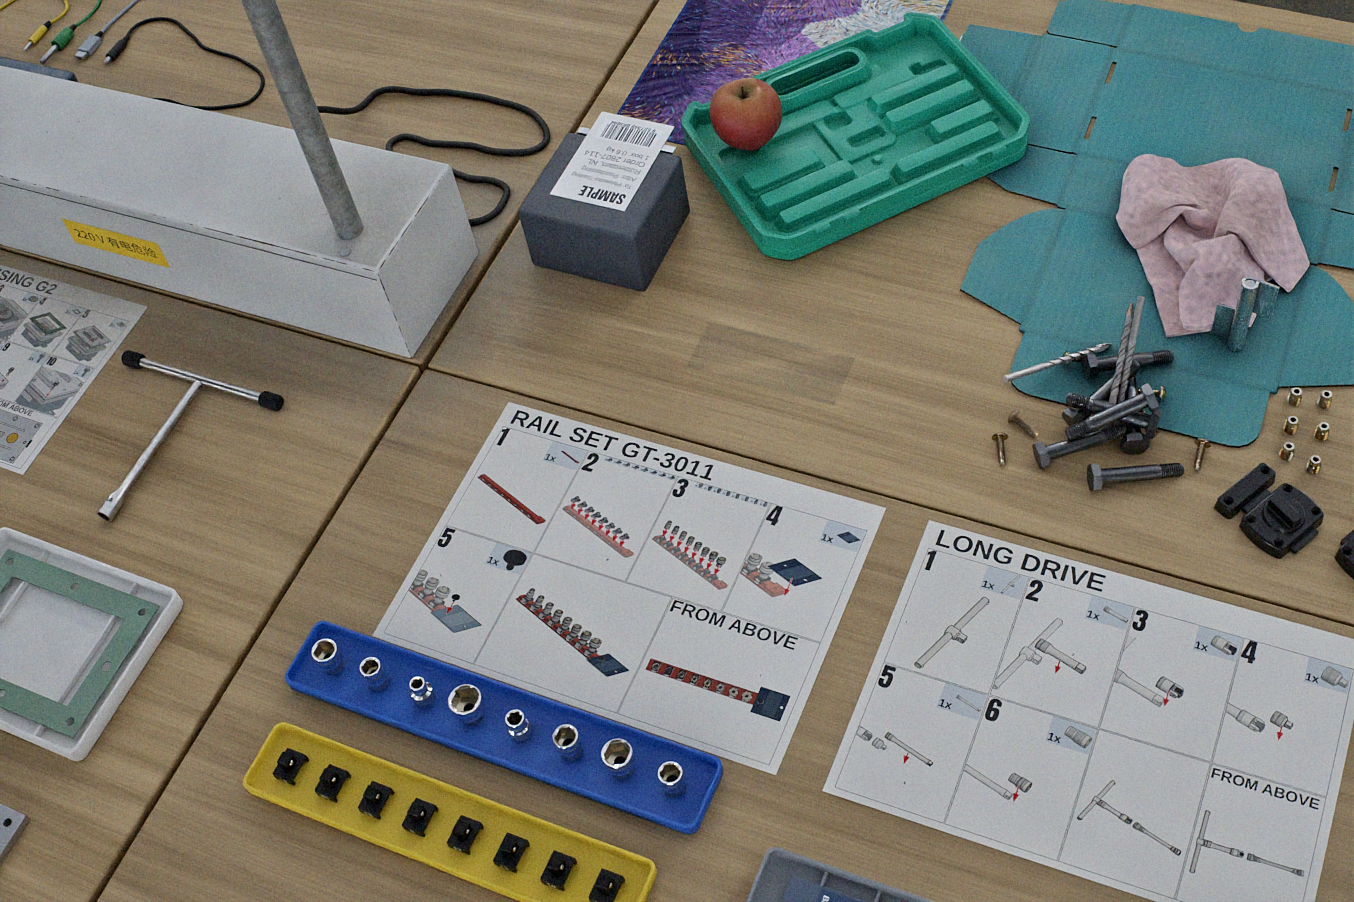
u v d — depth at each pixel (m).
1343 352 1.359
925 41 1.631
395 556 1.352
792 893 1.128
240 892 1.187
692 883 1.153
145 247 1.516
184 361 1.512
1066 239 1.471
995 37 1.645
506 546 1.344
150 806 1.245
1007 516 1.306
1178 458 1.319
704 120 1.594
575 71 1.692
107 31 1.835
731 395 1.412
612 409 1.418
